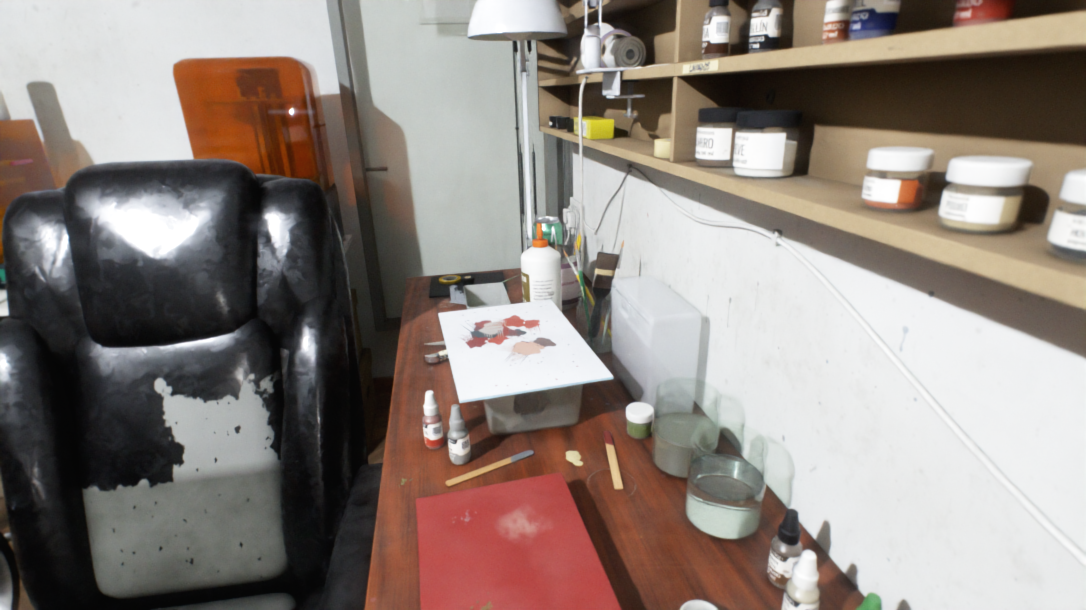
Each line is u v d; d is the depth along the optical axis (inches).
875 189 13.75
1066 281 9.15
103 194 33.93
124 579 34.49
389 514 23.65
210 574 35.30
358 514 30.93
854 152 17.53
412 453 27.63
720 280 27.35
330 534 35.17
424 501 22.75
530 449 27.65
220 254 34.56
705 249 28.61
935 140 14.66
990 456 14.20
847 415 19.30
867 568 19.05
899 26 15.43
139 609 36.23
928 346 15.73
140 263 33.95
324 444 34.73
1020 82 12.42
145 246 33.99
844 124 17.84
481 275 53.85
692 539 21.84
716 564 20.66
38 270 34.28
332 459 35.08
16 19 70.82
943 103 14.33
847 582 19.74
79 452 34.46
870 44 12.75
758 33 19.33
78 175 34.19
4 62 72.10
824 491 20.95
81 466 34.35
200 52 75.69
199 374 34.73
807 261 20.39
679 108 23.38
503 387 26.62
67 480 33.88
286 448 34.94
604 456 26.94
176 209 34.36
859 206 14.52
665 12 30.14
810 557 17.03
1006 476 13.76
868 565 18.99
